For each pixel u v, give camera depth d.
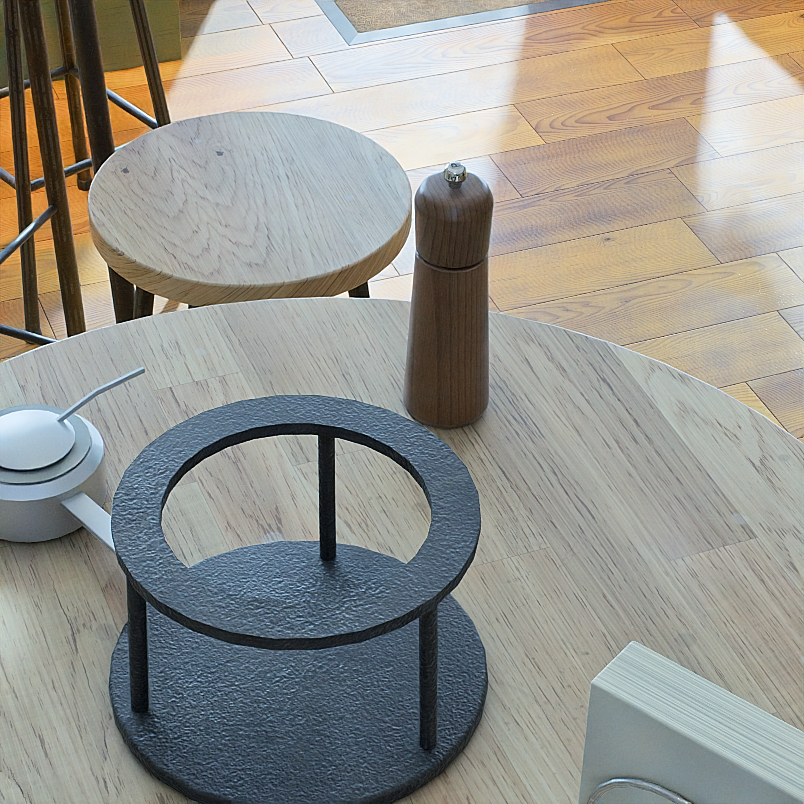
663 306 3.155
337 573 1.197
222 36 3.795
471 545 1.049
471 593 1.204
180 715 1.108
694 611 1.196
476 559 1.227
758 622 1.190
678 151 3.510
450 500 1.076
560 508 1.264
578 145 3.519
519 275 3.213
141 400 1.339
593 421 1.331
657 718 0.956
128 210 2.024
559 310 3.142
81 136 3.301
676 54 3.776
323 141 2.132
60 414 1.257
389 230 2.005
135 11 2.938
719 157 3.498
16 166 2.910
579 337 1.402
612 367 1.377
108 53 3.660
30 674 1.146
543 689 1.145
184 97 3.619
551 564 1.225
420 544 1.236
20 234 2.720
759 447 1.314
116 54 3.668
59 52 3.624
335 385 1.356
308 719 1.108
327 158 2.106
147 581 1.024
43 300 3.136
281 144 2.126
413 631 1.161
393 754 1.089
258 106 3.600
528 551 1.233
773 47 3.804
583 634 1.179
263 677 1.131
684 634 1.181
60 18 3.134
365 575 1.197
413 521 1.252
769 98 3.657
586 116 3.596
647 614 1.193
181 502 1.262
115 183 2.061
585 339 1.401
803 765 0.935
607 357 1.385
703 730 0.950
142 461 1.096
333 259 1.964
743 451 1.311
